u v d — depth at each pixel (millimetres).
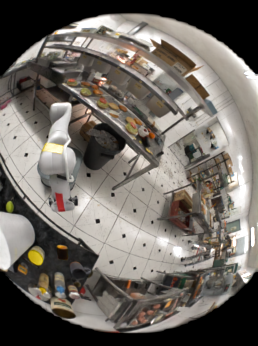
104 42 1121
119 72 632
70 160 225
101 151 1011
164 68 537
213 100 1631
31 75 660
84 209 1154
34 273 173
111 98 923
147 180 2054
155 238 1597
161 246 1594
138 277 1060
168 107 725
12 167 673
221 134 3521
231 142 2082
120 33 626
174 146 3913
